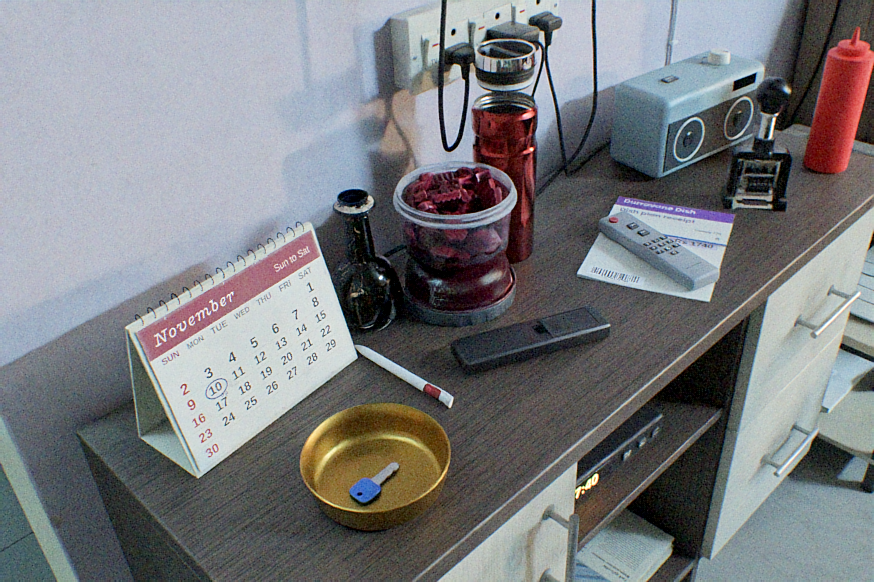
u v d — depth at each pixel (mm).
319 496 677
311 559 671
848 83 1083
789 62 1647
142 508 732
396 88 944
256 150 844
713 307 920
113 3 689
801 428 1329
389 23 901
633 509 1365
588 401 807
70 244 744
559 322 877
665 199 1118
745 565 1382
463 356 834
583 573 1254
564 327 870
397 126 969
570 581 831
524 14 989
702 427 1104
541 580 861
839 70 1080
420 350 880
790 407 1283
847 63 1070
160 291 829
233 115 809
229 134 815
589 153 1238
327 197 935
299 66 841
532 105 928
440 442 741
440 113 901
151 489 738
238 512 713
